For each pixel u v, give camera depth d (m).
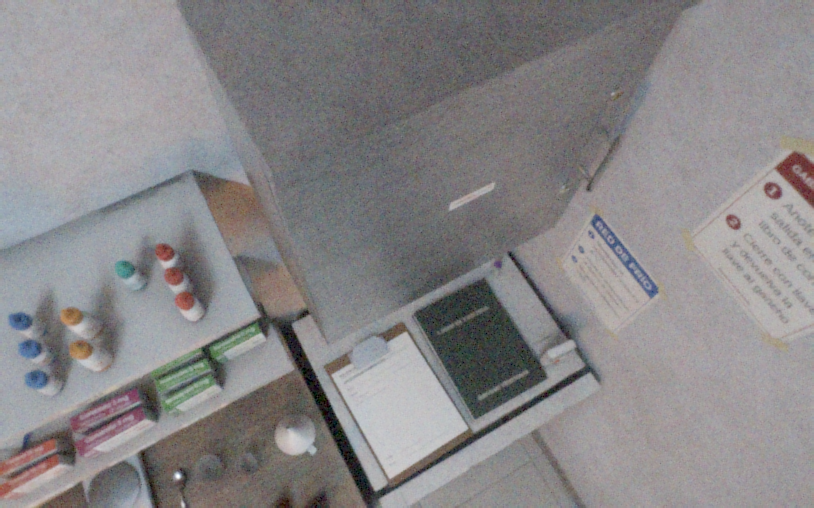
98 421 0.903
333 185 0.580
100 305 0.721
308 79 0.537
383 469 1.289
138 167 0.757
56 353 0.689
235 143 0.750
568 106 0.706
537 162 0.808
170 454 1.282
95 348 0.652
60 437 0.935
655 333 1.123
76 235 0.764
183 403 0.920
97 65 0.601
